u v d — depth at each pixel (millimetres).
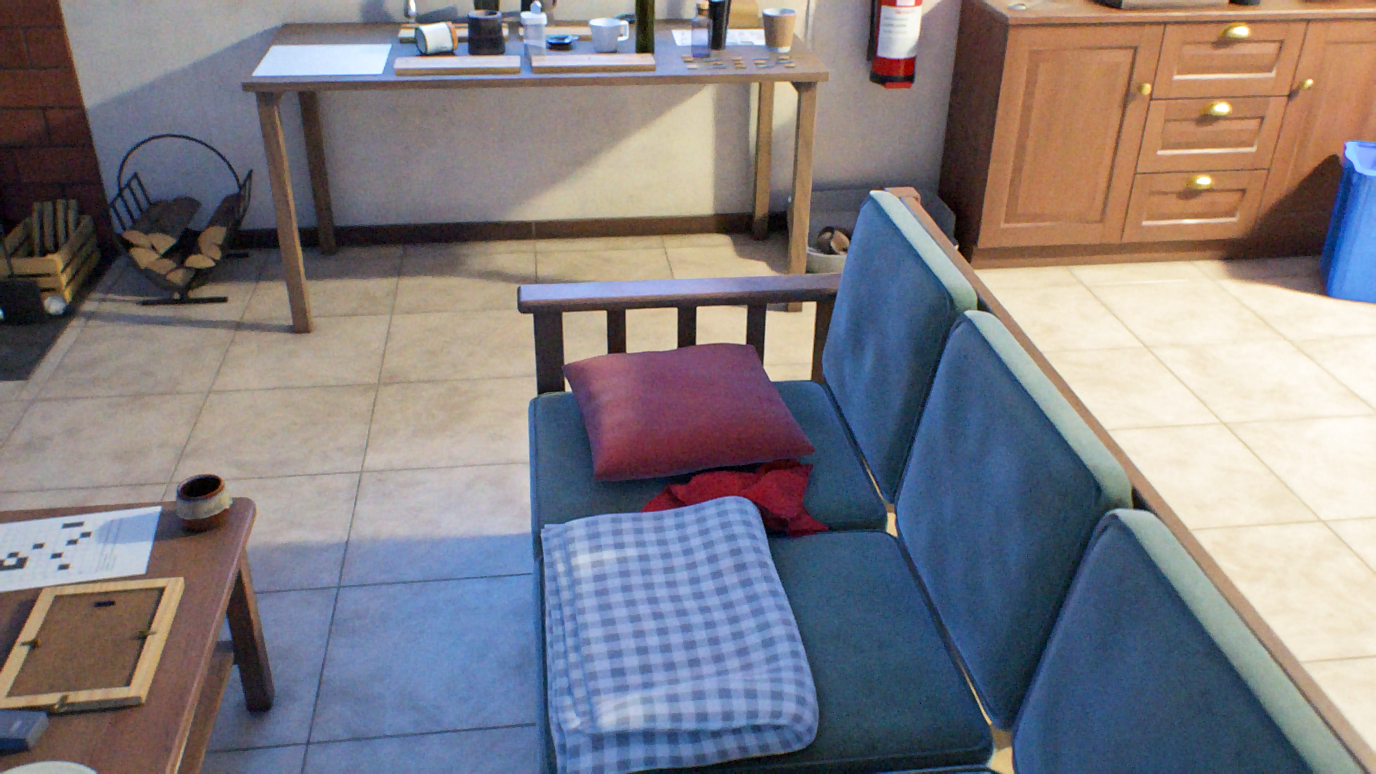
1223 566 2678
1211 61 3810
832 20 4037
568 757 1543
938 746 1639
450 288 3904
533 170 4157
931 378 1968
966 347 1814
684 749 1560
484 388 3331
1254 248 4199
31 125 3866
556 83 3313
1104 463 1484
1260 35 3788
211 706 2050
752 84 4109
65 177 3959
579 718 1604
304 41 3603
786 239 4313
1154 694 1238
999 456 1649
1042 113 3821
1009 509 1602
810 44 4059
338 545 2696
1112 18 3684
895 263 2111
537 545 2045
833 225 4339
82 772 1535
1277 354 3582
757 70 3393
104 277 3936
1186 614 1256
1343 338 3681
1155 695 1236
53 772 1537
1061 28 3693
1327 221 4147
